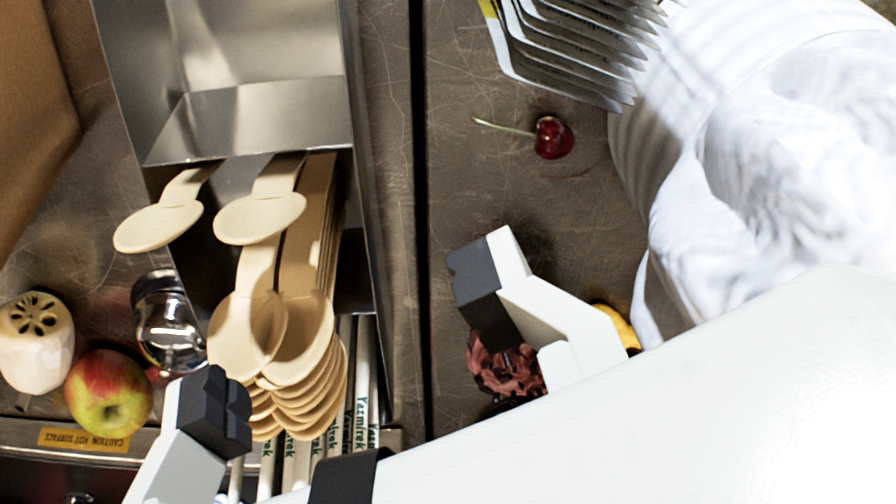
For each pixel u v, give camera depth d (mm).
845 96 168
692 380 80
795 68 197
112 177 355
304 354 245
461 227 401
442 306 448
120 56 240
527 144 363
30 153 272
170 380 491
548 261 425
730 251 192
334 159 341
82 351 463
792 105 186
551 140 336
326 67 320
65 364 411
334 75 323
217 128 288
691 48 266
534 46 216
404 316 452
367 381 364
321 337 248
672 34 283
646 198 296
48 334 379
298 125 285
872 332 71
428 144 359
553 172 377
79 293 419
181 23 294
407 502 87
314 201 303
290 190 244
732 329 82
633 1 205
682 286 204
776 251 173
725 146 199
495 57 325
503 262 121
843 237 149
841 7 228
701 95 250
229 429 138
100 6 217
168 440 130
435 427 551
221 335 250
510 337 128
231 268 369
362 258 372
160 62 286
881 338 70
